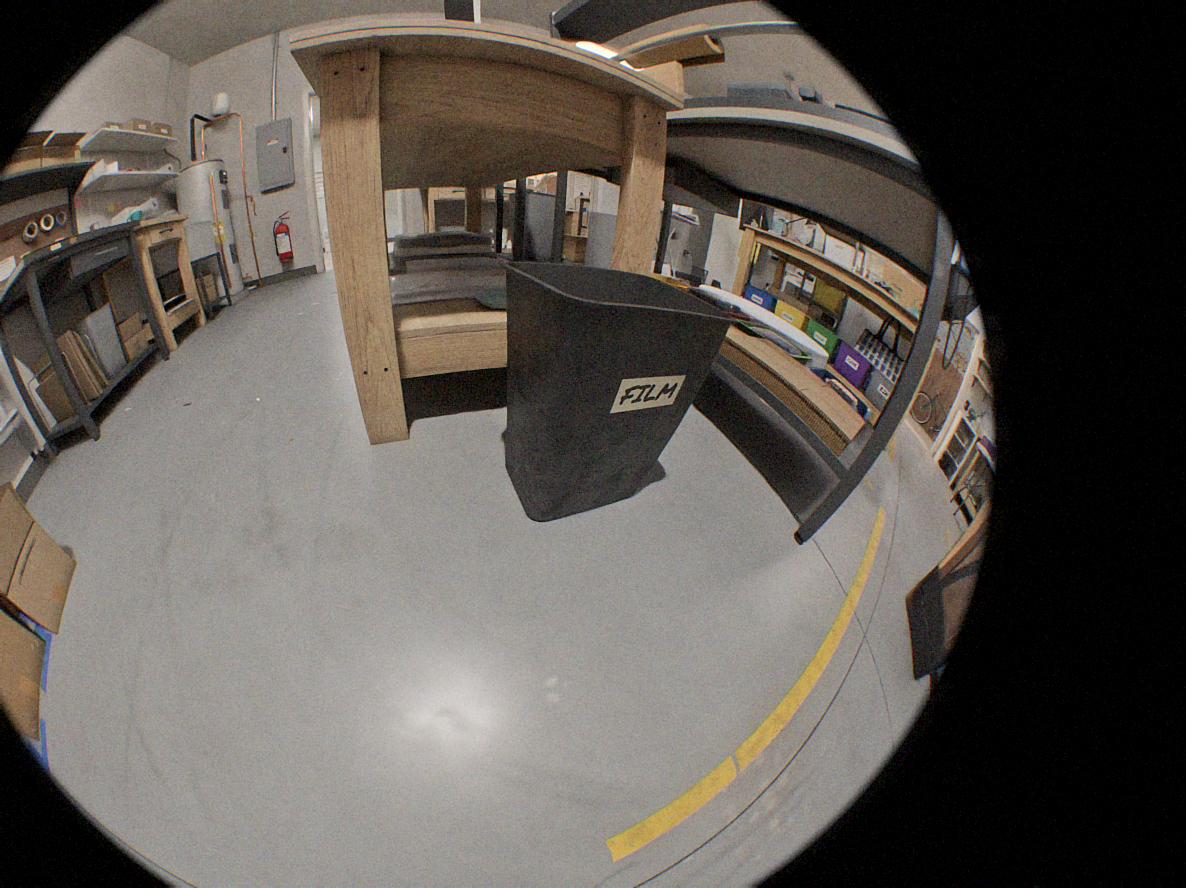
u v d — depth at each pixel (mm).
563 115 311
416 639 362
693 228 2921
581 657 332
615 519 507
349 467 610
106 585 303
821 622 239
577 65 204
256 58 751
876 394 638
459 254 1028
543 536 489
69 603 216
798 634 249
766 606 318
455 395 808
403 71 227
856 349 871
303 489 562
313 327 1286
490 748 245
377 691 301
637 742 221
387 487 572
